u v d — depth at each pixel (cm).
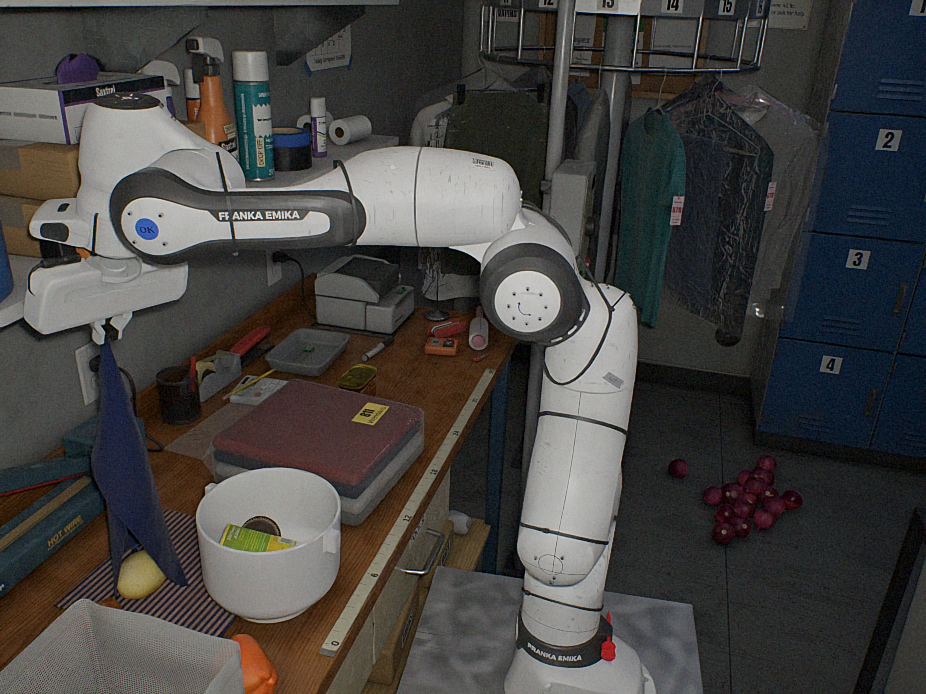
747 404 368.7
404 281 318.6
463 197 81.6
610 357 87.6
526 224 85.9
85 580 117.1
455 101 239.7
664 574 257.1
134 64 131.0
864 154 274.0
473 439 330.4
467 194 81.6
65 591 115.2
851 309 295.6
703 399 371.7
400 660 192.0
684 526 281.1
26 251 105.9
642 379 387.3
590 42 332.6
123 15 128.1
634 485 303.6
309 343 197.5
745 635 233.6
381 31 257.9
